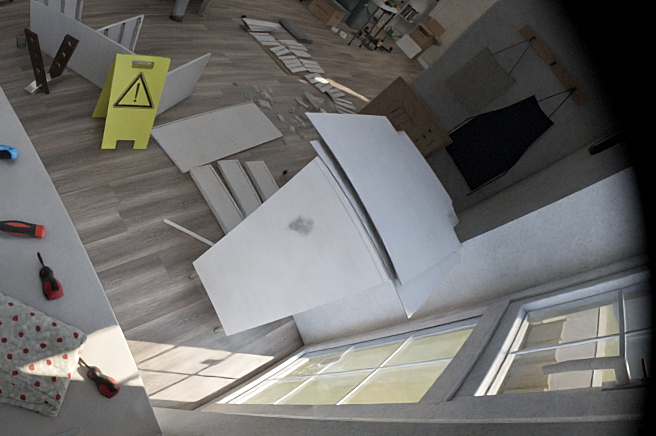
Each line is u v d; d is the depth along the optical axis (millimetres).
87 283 652
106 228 1682
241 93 2007
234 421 461
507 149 805
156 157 1805
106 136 1732
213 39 2198
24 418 591
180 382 1495
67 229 680
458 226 865
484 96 811
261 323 1136
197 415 598
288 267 914
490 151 925
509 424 94
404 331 853
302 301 896
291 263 895
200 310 1579
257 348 1531
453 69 941
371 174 621
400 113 1355
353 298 1137
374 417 519
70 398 600
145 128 1682
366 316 1086
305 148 1893
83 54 1810
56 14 1670
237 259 1159
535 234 338
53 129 1846
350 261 670
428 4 2005
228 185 1760
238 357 1521
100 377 583
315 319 1409
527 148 676
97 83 1936
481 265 535
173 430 576
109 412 593
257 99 1998
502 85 667
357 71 2308
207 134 1851
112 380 579
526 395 220
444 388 409
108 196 1729
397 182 622
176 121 1870
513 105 658
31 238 674
